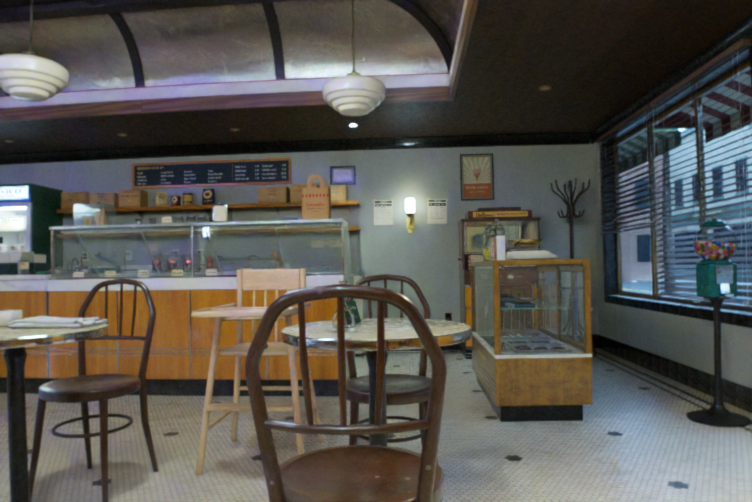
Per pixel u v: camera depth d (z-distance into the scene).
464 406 3.571
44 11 4.225
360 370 4.919
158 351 4.007
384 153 6.096
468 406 3.568
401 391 2.034
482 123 5.419
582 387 3.148
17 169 6.361
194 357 3.990
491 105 4.810
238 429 3.131
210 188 6.083
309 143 6.040
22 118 4.848
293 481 1.186
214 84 4.751
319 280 3.942
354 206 6.105
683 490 2.126
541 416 3.178
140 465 2.542
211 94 4.750
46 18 4.346
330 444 2.842
